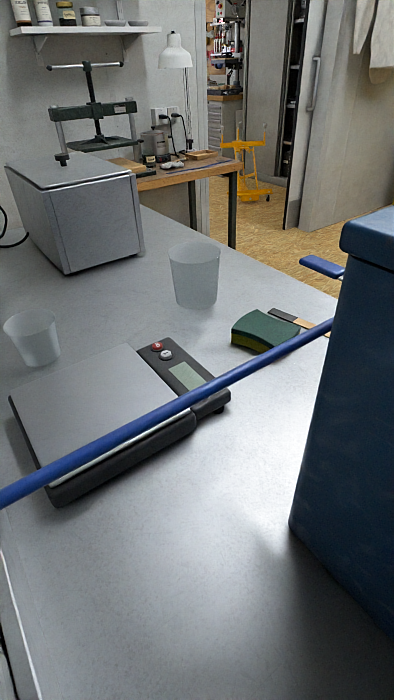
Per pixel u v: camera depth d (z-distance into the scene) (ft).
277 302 2.163
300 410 1.499
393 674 0.854
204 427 1.449
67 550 1.100
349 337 0.639
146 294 2.296
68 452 1.220
